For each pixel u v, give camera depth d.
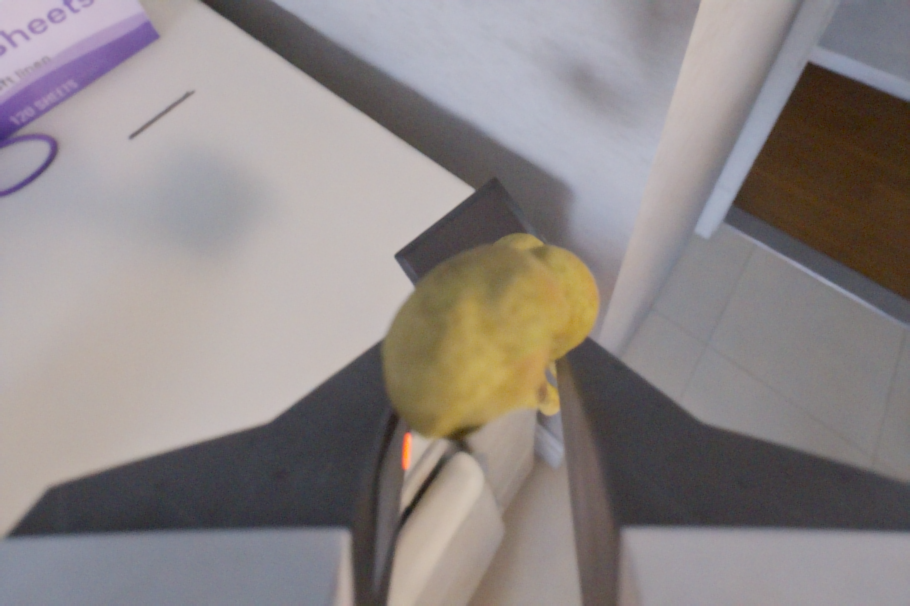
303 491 0.065
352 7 0.389
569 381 0.096
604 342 0.557
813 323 1.133
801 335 1.118
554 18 0.261
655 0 0.217
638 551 0.056
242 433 0.075
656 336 1.126
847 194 1.329
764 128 0.964
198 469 0.068
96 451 0.247
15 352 0.277
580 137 0.309
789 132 1.457
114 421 0.254
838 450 0.989
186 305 0.289
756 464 0.070
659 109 0.254
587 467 0.078
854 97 1.529
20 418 0.257
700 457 0.071
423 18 0.337
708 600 0.052
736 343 1.112
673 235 0.703
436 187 0.333
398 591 0.301
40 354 0.275
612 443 0.074
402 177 0.338
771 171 1.379
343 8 0.399
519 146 0.359
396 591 0.301
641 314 0.975
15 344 0.279
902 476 0.963
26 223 0.325
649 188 0.314
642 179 0.296
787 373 1.073
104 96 0.391
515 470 0.724
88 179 0.344
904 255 1.223
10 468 0.245
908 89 1.272
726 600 0.052
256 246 0.310
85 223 0.324
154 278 0.299
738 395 1.050
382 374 0.093
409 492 0.309
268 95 0.387
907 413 1.024
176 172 0.346
